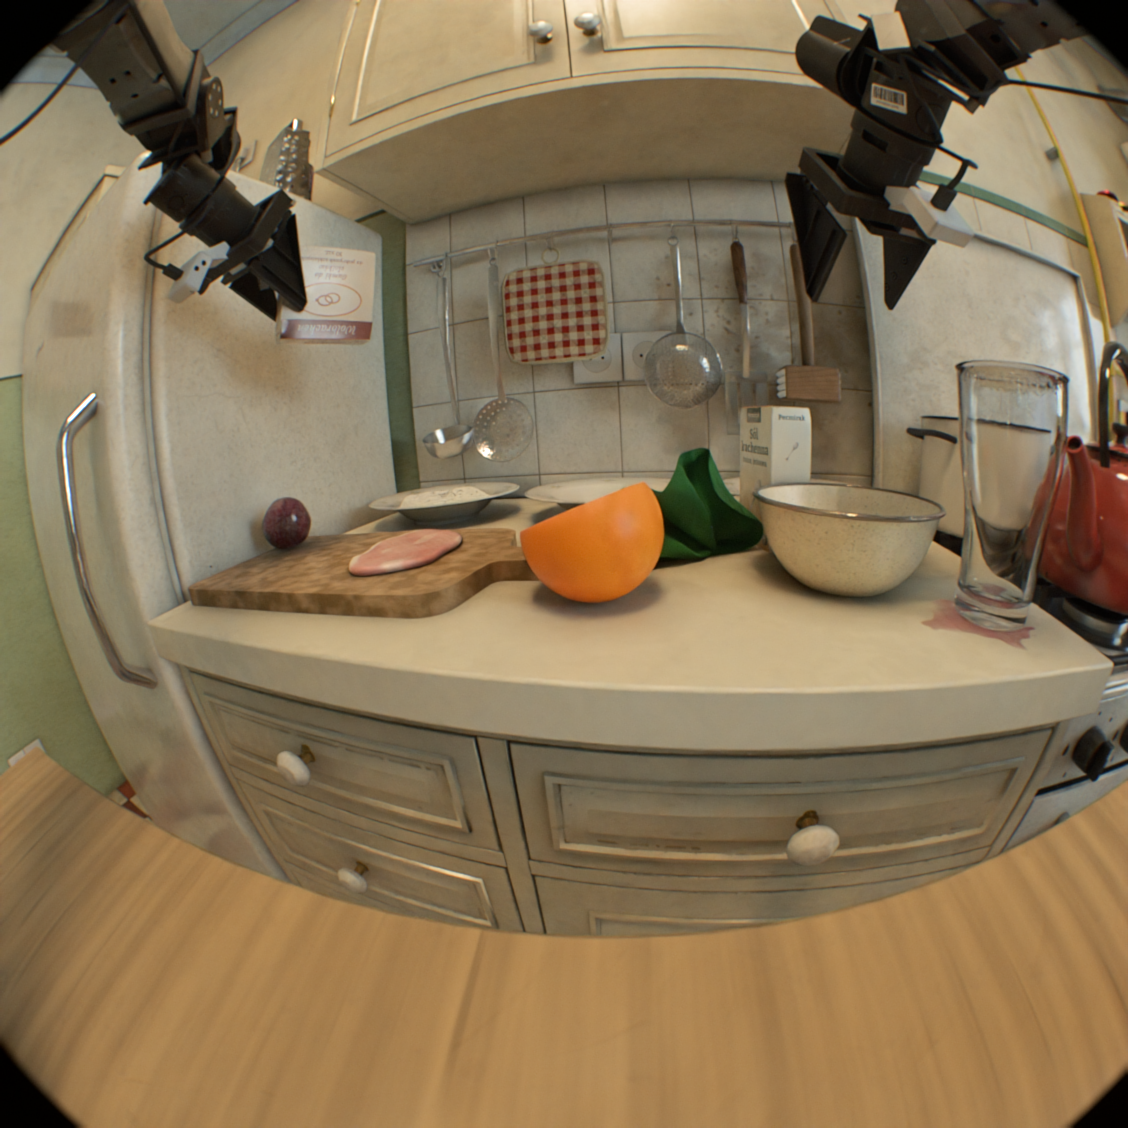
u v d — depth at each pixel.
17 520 0.686
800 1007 0.065
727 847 0.270
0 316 0.421
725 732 0.219
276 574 0.388
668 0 0.259
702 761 0.252
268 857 0.474
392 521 0.707
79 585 0.290
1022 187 0.384
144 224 0.244
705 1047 0.060
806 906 0.280
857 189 0.201
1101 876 0.050
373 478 0.765
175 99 0.097
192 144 0.153
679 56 0.306
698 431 0.744
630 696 0.224
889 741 0.201
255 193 0.382
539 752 0.275
